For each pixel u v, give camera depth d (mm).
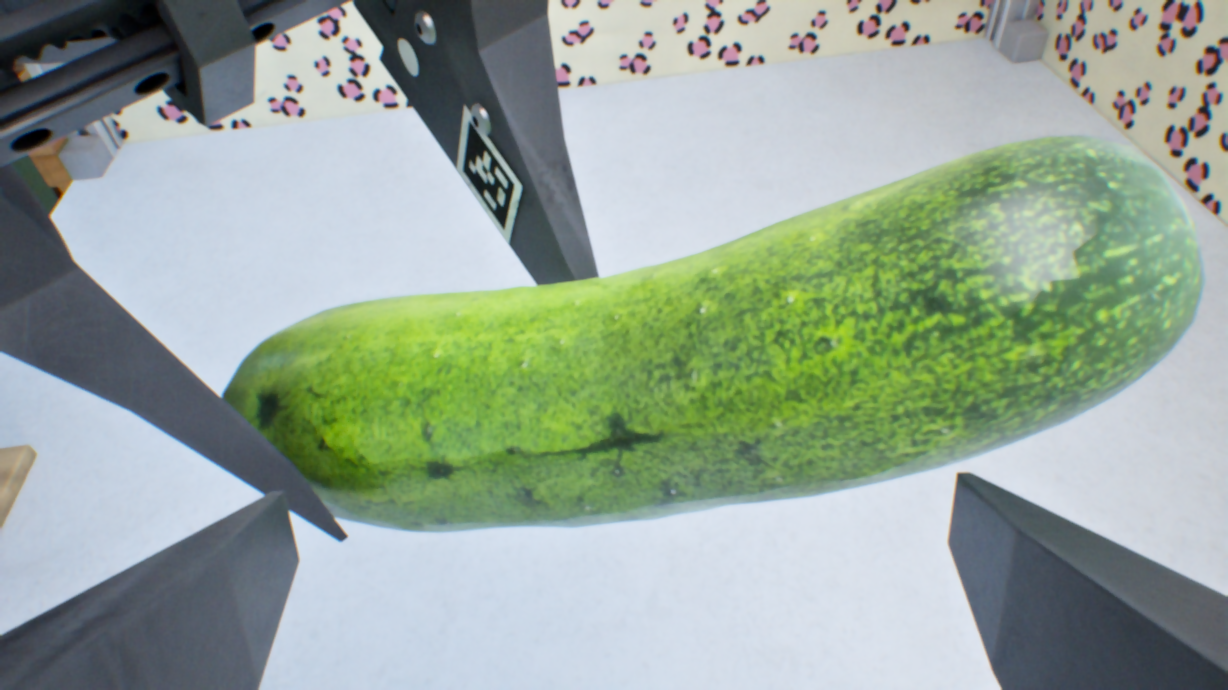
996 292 91
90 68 129
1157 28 609
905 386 97
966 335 93
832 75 761
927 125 688
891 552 407
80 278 115
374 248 617
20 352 112
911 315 95
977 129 678
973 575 92
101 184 711
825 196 625
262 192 684
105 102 132
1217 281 529
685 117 725
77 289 115
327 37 719
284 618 404
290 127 761
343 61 735
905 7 766
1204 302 516
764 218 611
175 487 467
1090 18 681
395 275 592
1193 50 578
